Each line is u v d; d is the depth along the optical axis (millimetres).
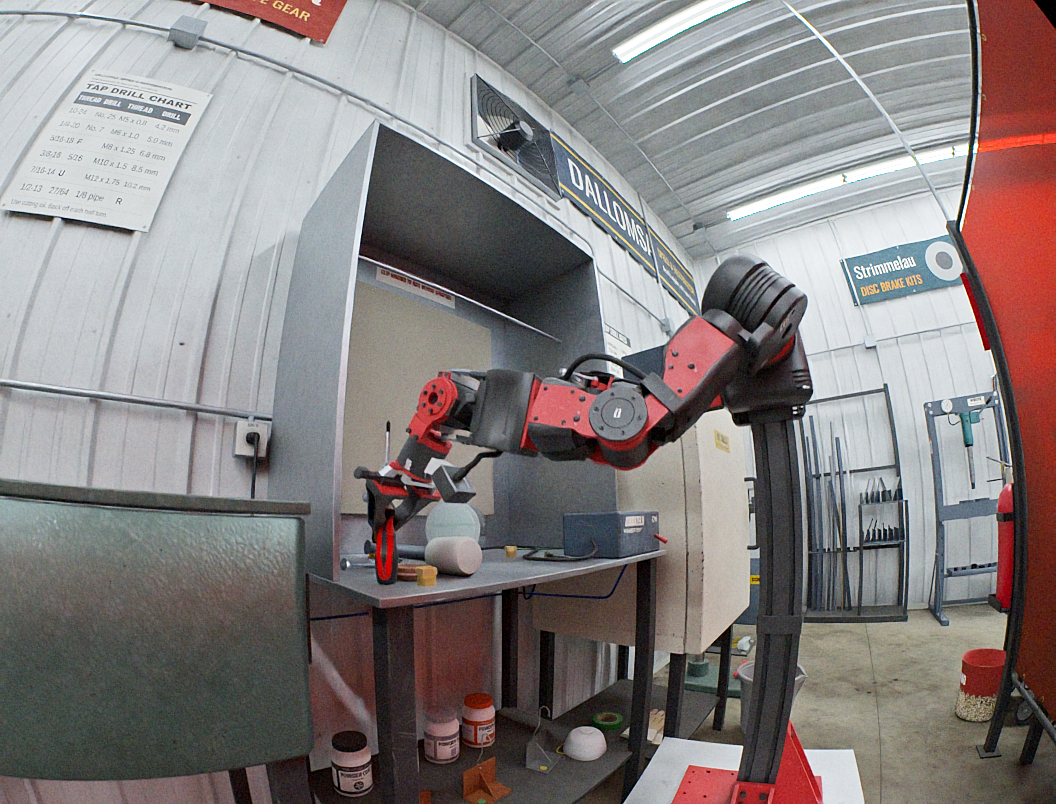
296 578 333
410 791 443
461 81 1617
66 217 573
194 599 272
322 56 1084
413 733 462
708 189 2754
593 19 1460
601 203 2351
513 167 1710
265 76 933
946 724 669
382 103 1261
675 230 3386
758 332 337
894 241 2146
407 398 1137
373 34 1260
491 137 1804
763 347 339
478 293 1406
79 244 618
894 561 2195
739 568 1271
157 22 636
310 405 683
